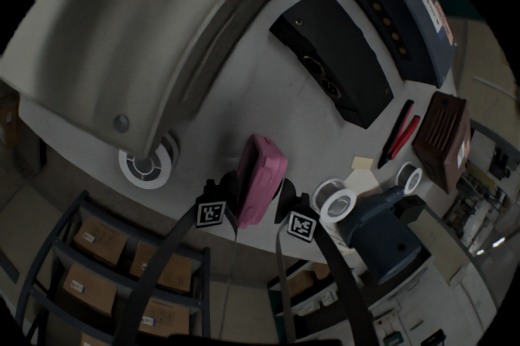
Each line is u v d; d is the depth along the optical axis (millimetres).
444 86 151
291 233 112
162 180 142
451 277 512
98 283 575
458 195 2650
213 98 141
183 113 85
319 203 205
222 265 1520
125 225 973
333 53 98
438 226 856
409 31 73
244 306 1445
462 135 117
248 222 140
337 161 197
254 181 120
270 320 1425
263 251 1482
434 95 161
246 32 114
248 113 153
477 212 1807
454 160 140
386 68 139
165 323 662
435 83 92
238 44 119
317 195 211
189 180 179
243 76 135
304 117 163
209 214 102
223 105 146
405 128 187
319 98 154
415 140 196
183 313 796
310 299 1289
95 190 904
